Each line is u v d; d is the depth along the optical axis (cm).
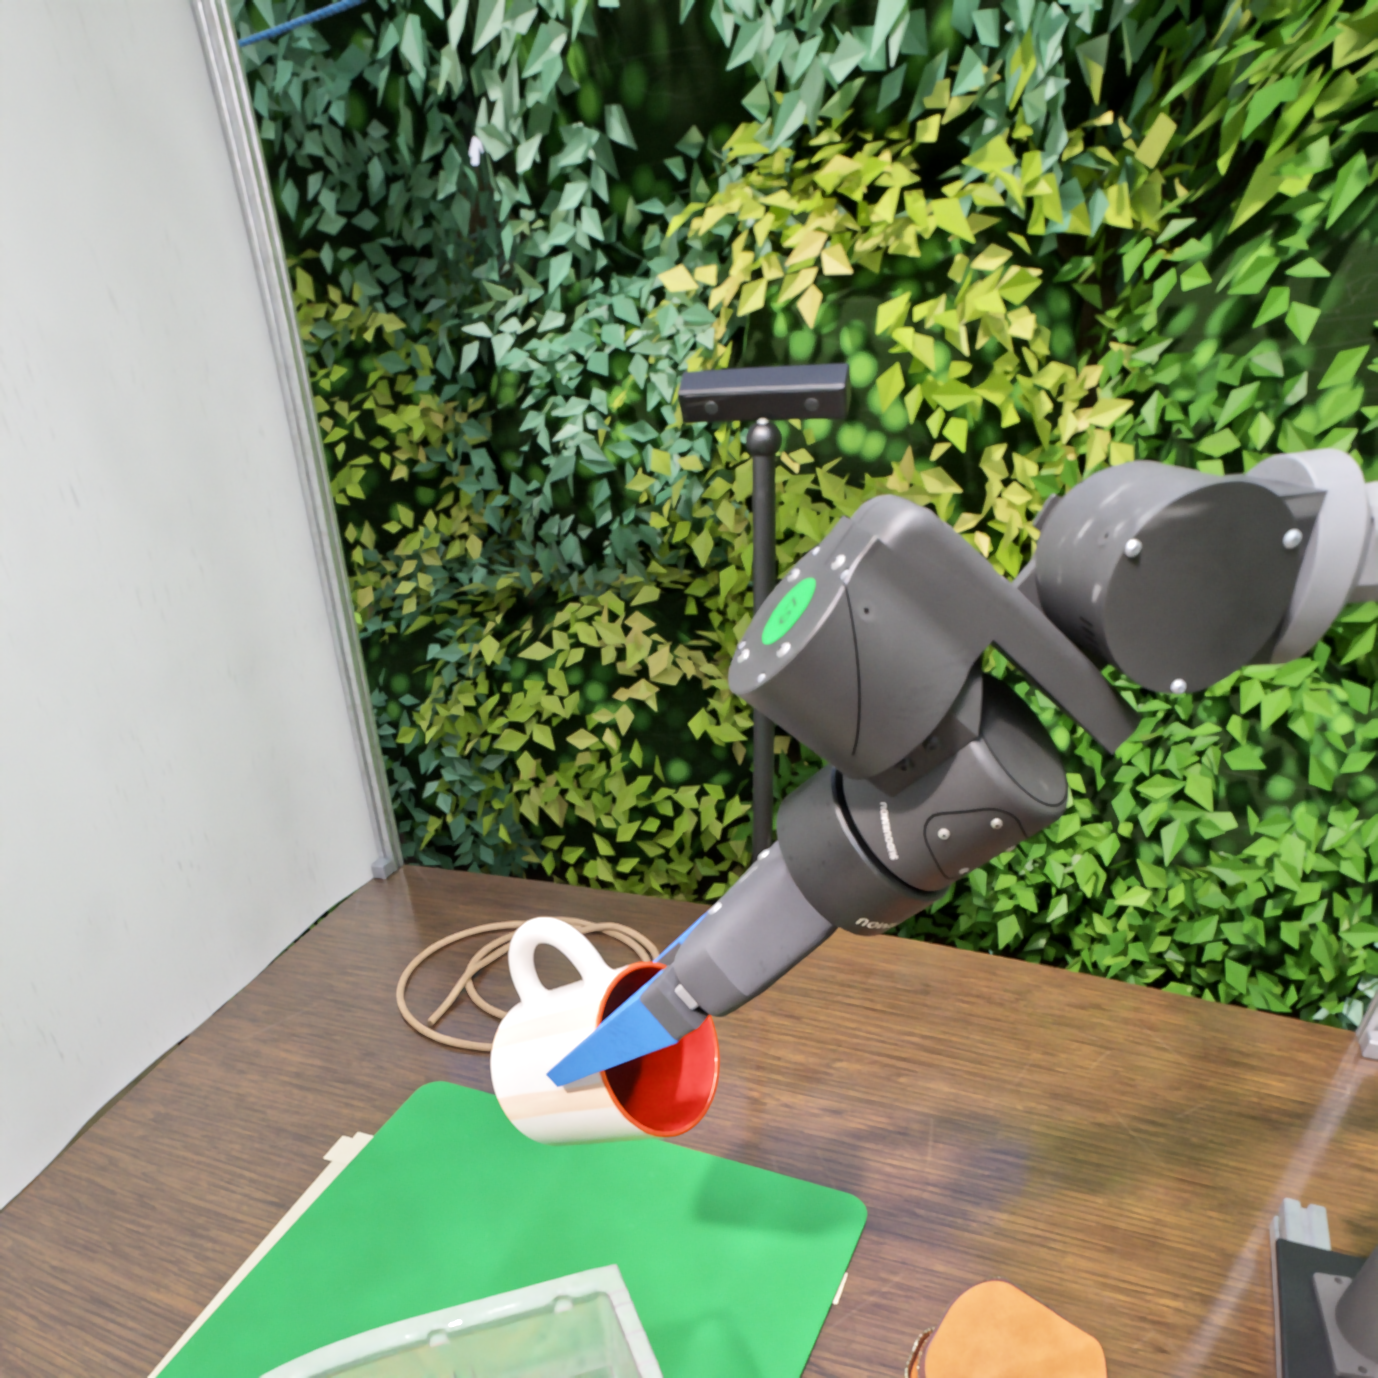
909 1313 62.1
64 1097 81.8
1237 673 156.8
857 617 24.6
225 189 69.0
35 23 56.1
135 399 67.3
